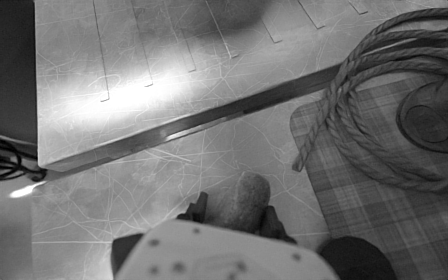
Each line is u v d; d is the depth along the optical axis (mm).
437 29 251
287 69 254
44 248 213
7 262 1059
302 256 105
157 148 237
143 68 274
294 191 207
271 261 97
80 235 214
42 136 258
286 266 96
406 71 237
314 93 240
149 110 254
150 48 286
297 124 228
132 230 211
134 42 291
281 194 207
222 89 254
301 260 102
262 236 175
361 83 238
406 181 188
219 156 227
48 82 285
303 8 281
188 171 225
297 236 194
